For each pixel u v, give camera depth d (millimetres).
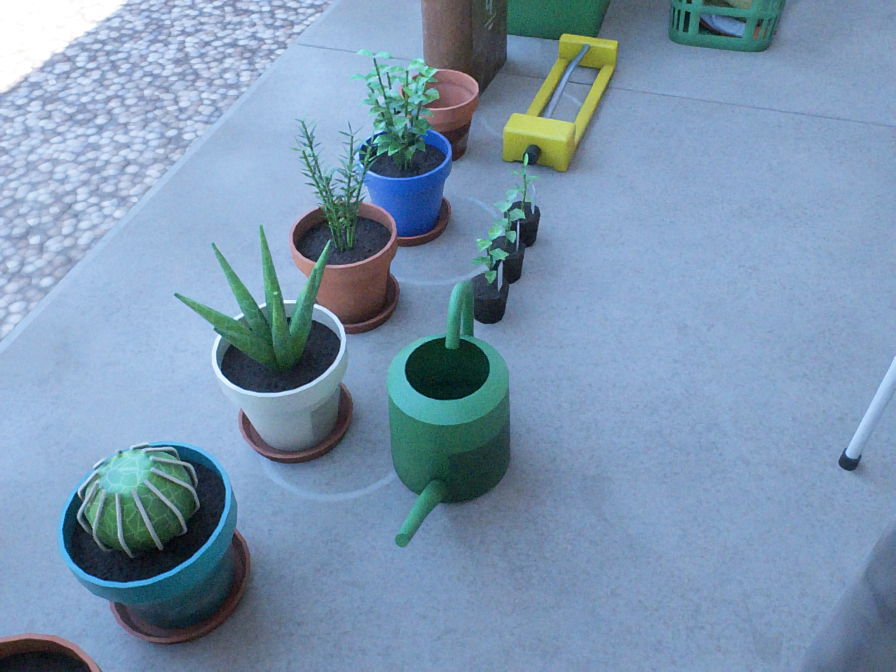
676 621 893
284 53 1819
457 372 1045
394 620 903
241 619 909
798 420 1075
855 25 1827
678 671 855
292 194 1455
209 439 1084
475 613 906
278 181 1483
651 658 866
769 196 1408
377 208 1193
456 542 967
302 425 1010
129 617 908
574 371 1146
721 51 1764
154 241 1375
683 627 888
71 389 1152
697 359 1155
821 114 1583
